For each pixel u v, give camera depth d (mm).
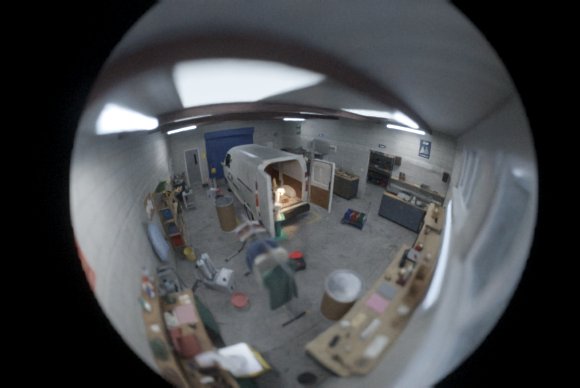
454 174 2611
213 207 5475
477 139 816
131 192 1347
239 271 3012
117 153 889
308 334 1795
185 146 6357
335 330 1274
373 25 285
